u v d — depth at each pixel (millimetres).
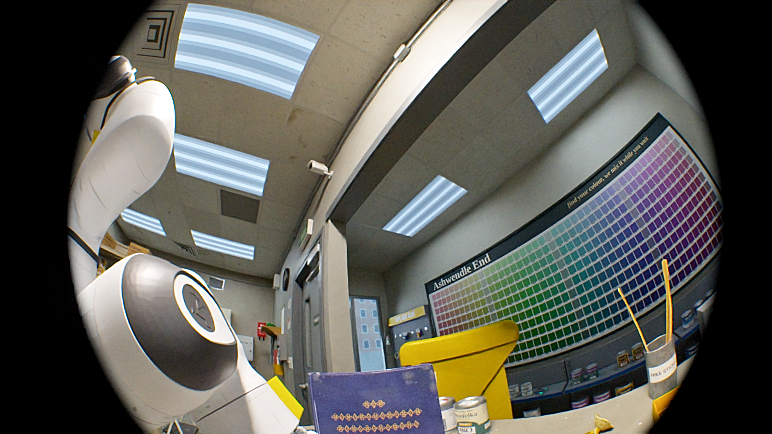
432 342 1025
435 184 2380
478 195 2651
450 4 763
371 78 1321
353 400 303
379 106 1121
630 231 1105
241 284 3479
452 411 508
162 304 50
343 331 979
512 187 2377
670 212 735
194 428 549
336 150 1590
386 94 1088
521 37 1035
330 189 1501
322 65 1166
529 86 1408
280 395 134
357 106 1493
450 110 1623
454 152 2023
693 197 486
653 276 818
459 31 635
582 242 1523
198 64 798
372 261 3811
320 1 773
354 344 3104
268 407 101
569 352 1294
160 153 122
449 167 2187
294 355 1499
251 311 3333
